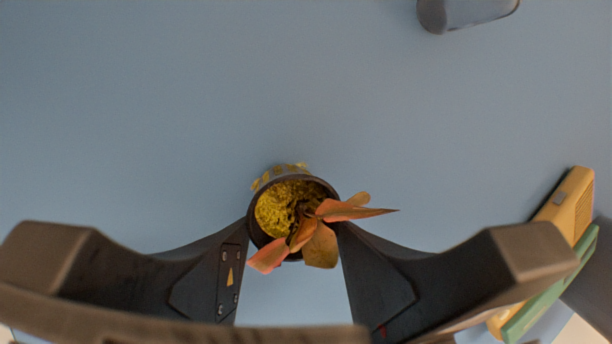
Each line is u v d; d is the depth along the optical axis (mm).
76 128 128
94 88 125
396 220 210
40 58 107
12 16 91
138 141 142
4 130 110
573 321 566
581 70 229
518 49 193
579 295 334
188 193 161
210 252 76
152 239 163
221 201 168
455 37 173
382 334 73
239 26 138
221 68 143
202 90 144
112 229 153
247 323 207
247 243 133
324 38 152
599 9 212
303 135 169
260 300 202
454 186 217
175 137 148
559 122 240
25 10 94
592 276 314
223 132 155
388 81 172
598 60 237
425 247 231
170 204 160
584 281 327
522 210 264
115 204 149
